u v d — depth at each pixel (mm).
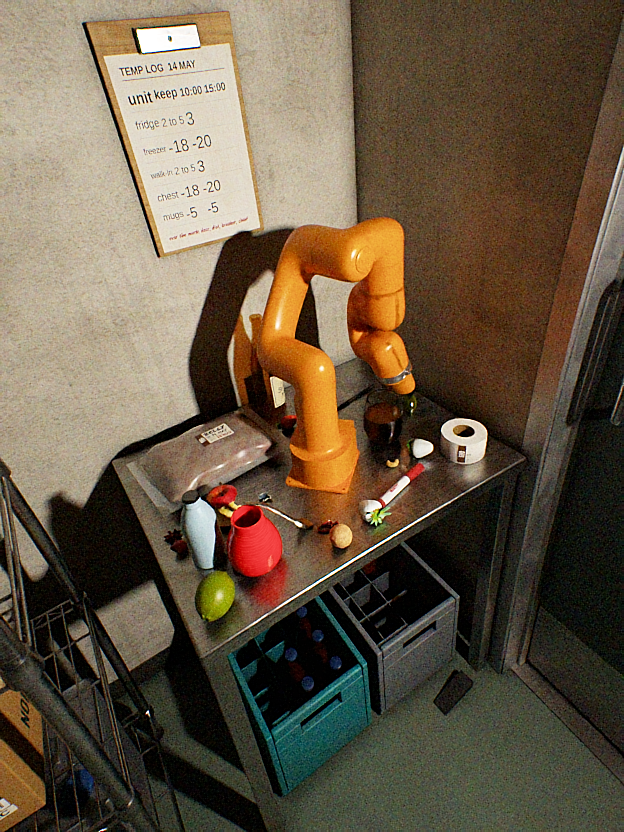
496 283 903
